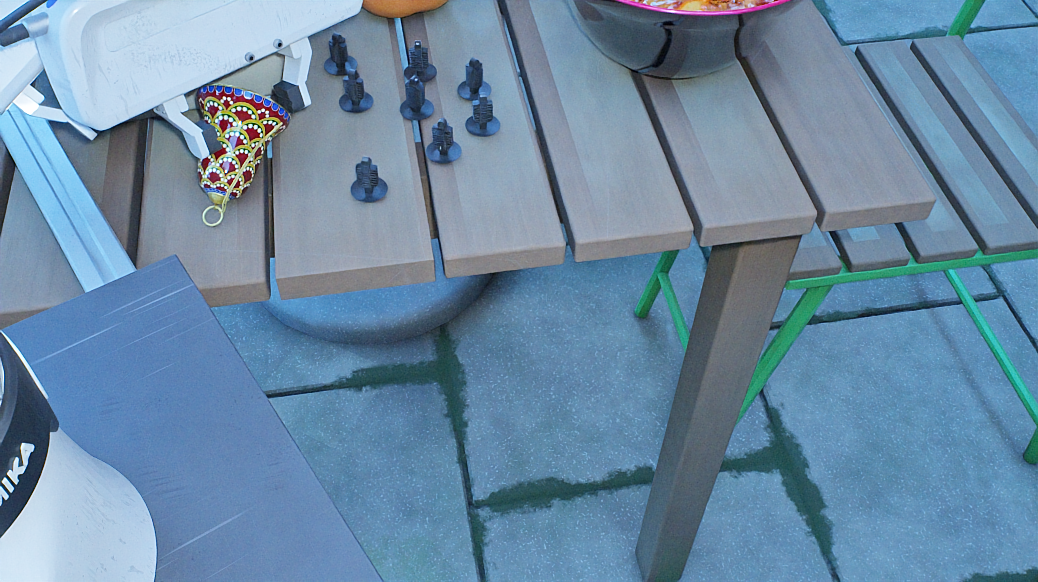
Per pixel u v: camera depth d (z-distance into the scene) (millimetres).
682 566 1220
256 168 648
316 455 1361
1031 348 1507
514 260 640
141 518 456
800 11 808
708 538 1294
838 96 738
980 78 1193
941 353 1497
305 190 663
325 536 464
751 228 659
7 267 614
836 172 685
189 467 485
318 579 450
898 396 1445
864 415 1422
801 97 737
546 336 1503
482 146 695
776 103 732
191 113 711
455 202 658
